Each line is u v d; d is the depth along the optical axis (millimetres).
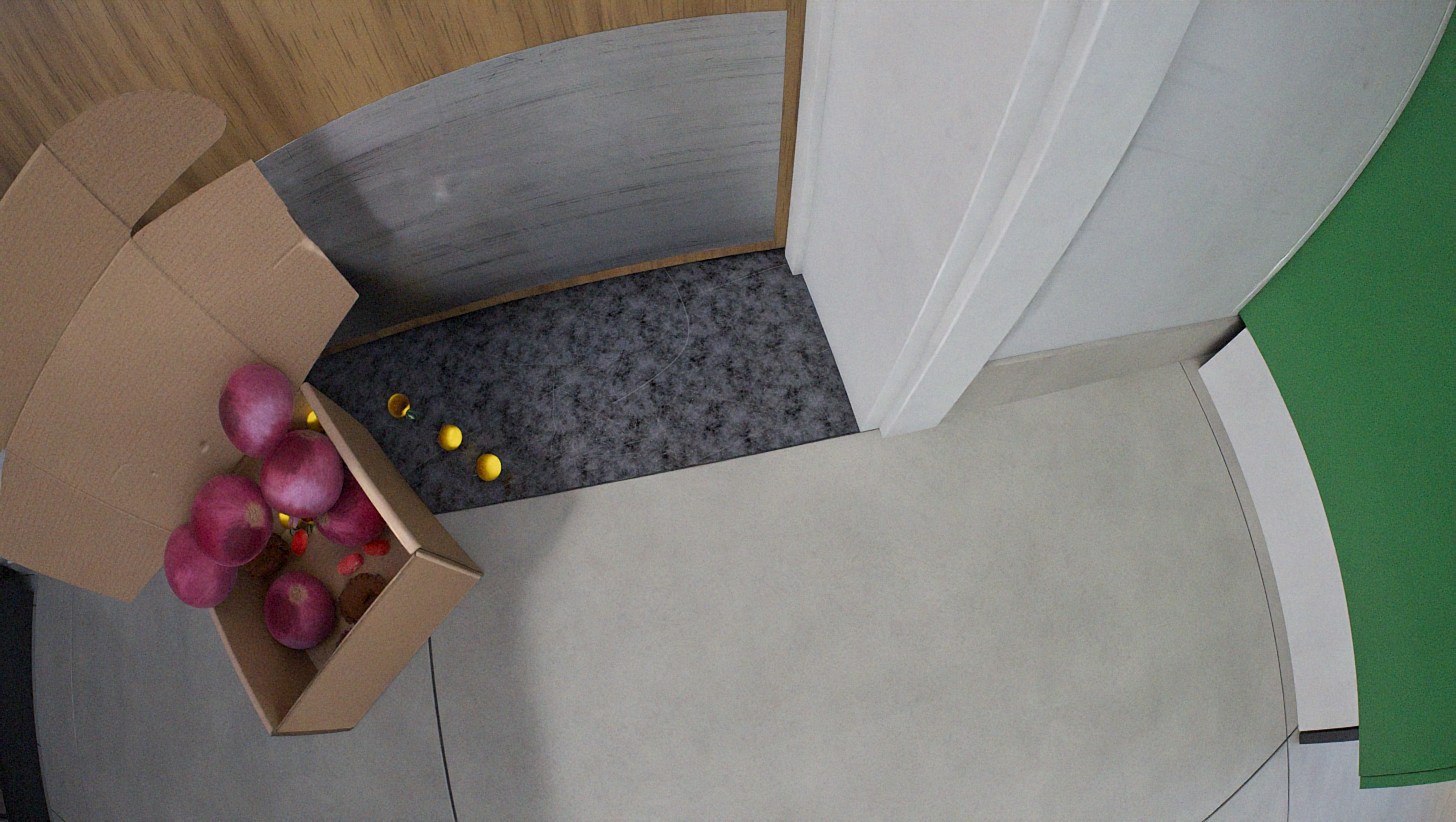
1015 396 427
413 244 405
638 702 355
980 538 391
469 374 485
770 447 436
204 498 256
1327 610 240
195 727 323
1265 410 343
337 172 312
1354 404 215
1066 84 134
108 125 112
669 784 327
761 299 502
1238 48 102
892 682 350
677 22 282
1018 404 440
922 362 329
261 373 292
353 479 366
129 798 257
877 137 271
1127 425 423
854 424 441
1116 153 161
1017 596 368
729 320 493
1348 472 226
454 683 362
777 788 322
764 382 463
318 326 350
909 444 430
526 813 317
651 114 350
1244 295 332
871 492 415
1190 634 327
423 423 465
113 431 211
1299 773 215
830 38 280
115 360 196
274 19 183
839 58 282
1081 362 386
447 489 435
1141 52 112
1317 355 258
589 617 384
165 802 271
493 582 398
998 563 381
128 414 221
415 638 359
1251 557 345
